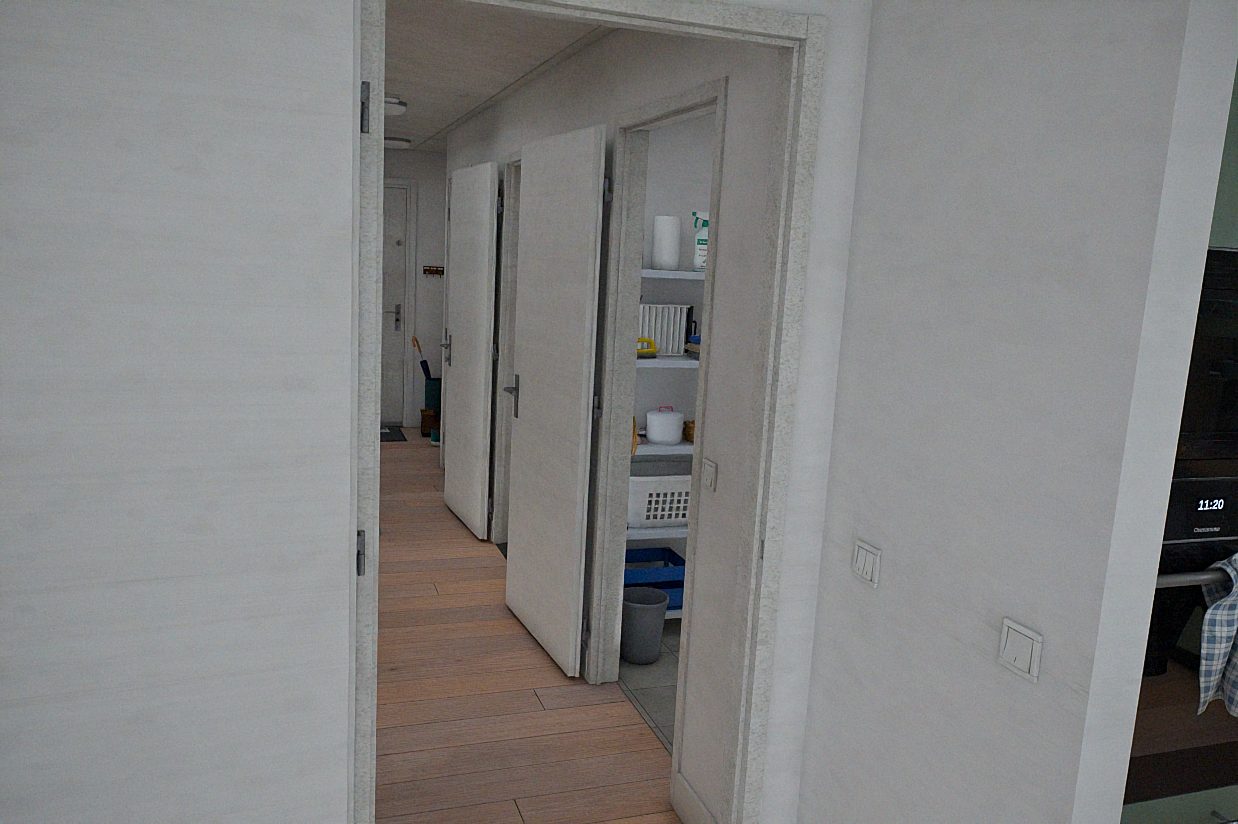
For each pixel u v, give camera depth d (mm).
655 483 4076
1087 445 1432
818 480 2105
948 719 1733
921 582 1804
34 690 1533
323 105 1560
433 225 8494
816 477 2102
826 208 1995
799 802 2235
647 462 4325
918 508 1812
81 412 1492
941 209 1746
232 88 1501
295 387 1618
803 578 2136
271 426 1613
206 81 1485
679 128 4152
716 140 2624
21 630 1511
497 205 5344
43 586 1513
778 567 2098
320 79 1551
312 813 1761
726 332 2592
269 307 1579
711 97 2656
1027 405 1546
